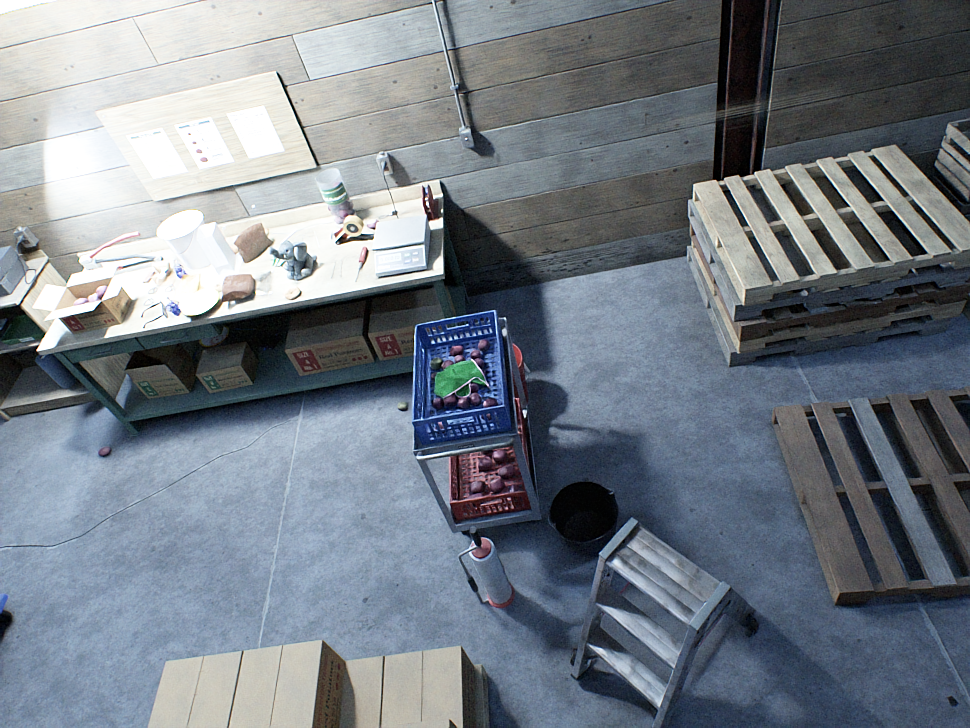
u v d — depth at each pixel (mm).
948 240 3553
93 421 4621
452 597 3266
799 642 2839
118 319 3803
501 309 4617
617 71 3664
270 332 4649
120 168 3890
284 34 3413
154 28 3352
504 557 3358
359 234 3885
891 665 2716
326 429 4167
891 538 3067
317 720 2426
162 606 3533
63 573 3797
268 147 3833
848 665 2746
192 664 2619
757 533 3197
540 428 3862
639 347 4142
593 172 4110
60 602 3669
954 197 3866
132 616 3526
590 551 3212
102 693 3267
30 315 4097
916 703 2612
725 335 3913
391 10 3363
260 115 3693
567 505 3376
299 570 3526
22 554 3945
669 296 4396
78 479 4274
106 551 3846
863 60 3705
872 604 2887
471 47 3521
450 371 3078
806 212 3928
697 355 4012
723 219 3851
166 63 3494
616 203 4282
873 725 2590
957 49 3693
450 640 3124
